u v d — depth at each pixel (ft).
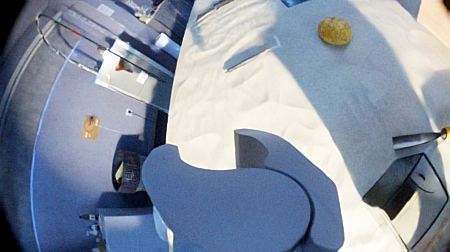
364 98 0.573
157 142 6.128
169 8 5.770
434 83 0.296
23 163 1.239
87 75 3.760
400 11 0.409
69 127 3.070
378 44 0.544
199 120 1.112
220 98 1.061
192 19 1.840
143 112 6.075
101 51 3.026
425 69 0.337
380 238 0.354
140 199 4.995
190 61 1.430
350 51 0.647
